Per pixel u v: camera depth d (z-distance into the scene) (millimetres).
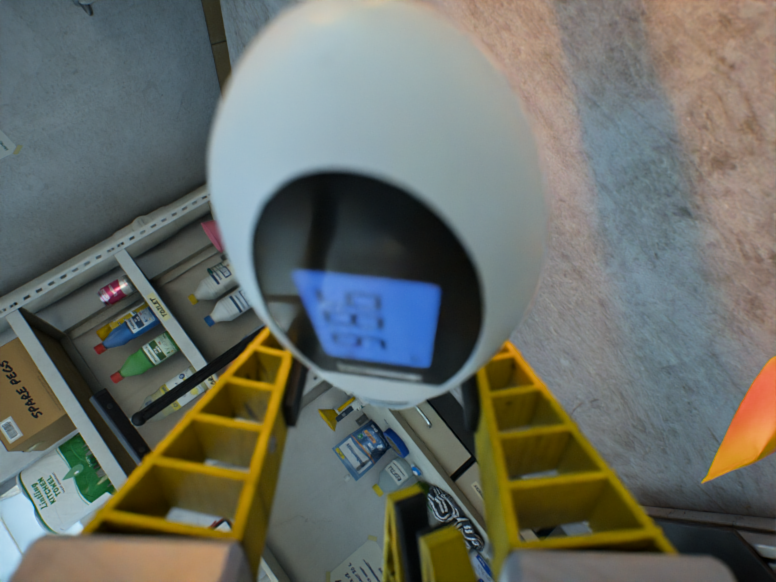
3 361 1573
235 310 1747
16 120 1403
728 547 547
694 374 505
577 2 380
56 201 1736
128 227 2002
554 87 440
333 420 1847
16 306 1580
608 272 518
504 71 474
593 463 77
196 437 86
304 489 1900
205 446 88
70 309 2003
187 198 2084
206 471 75
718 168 368
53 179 1652
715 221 393
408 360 75
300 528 1852
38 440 1600
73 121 1528
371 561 1847
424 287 53
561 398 746
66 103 1464
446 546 85
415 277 51
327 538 1854
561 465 87
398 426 1628
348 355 78
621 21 362
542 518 79
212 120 1933
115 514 69
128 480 73
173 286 2096
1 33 1203
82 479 1503
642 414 611
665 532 636
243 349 1036
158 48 1522
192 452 86
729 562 562
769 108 320
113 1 1319
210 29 1578
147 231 1730
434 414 1639
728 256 402
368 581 1823
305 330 70
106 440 1644
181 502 82
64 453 1528
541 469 88
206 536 66
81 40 1345
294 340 75
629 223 461
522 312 64
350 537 1866
